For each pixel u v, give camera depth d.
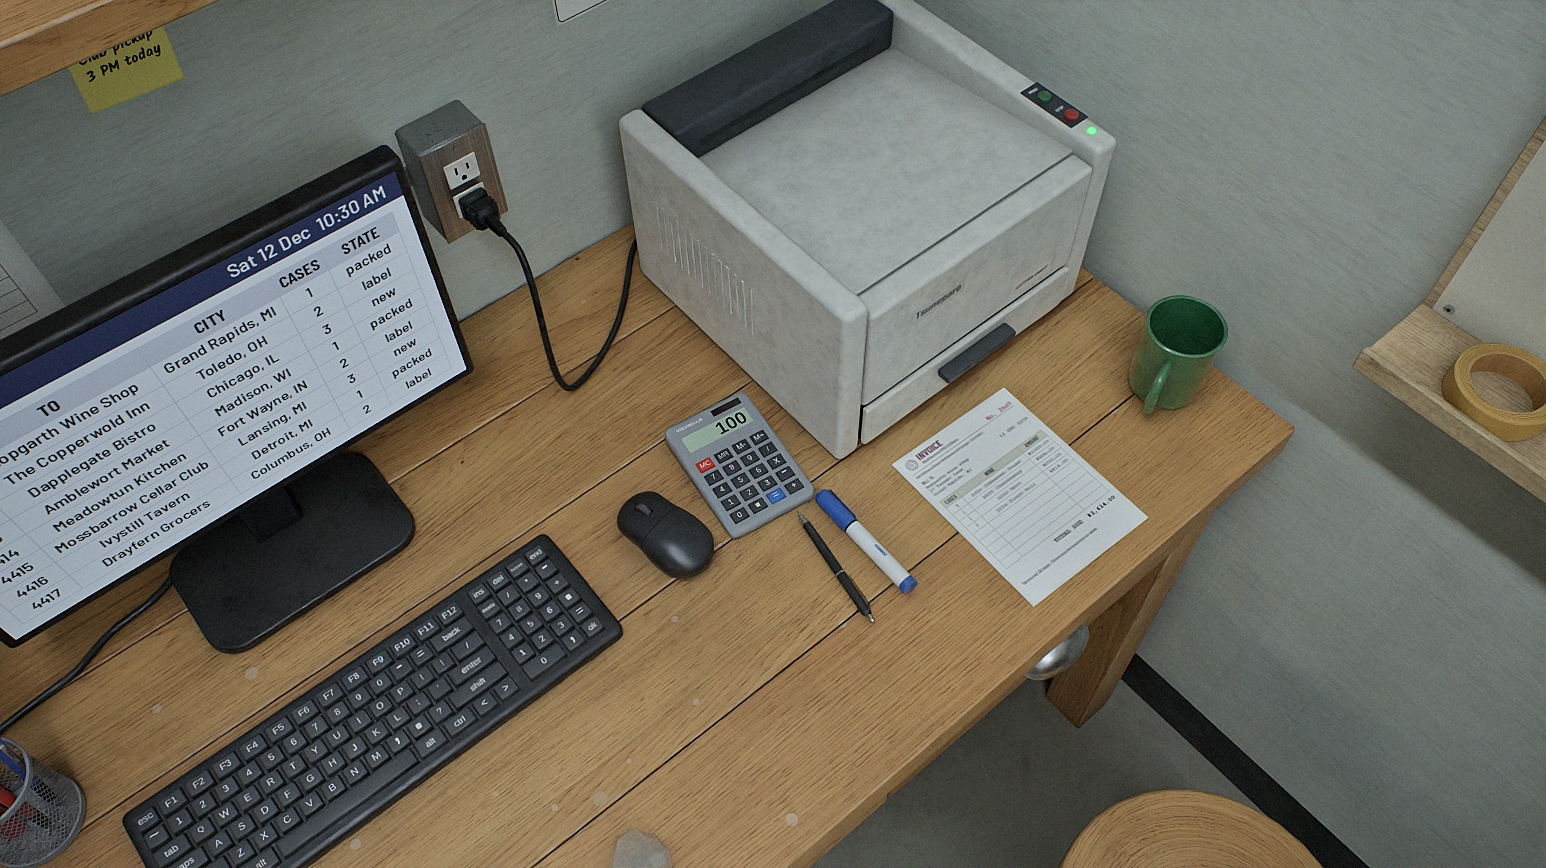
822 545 1.193
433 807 1.063
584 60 1.253
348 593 1.184
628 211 1.453
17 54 0.637
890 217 1.169
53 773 1.074
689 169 1.174
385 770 1.062
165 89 0.979
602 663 1.137
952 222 1.156
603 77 1.286
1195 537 1.449
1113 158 1.299
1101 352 1.335
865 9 1.309
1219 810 1.347
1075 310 1.370
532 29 1.183
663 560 1.166
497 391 1.320
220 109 1.022
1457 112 0.965
